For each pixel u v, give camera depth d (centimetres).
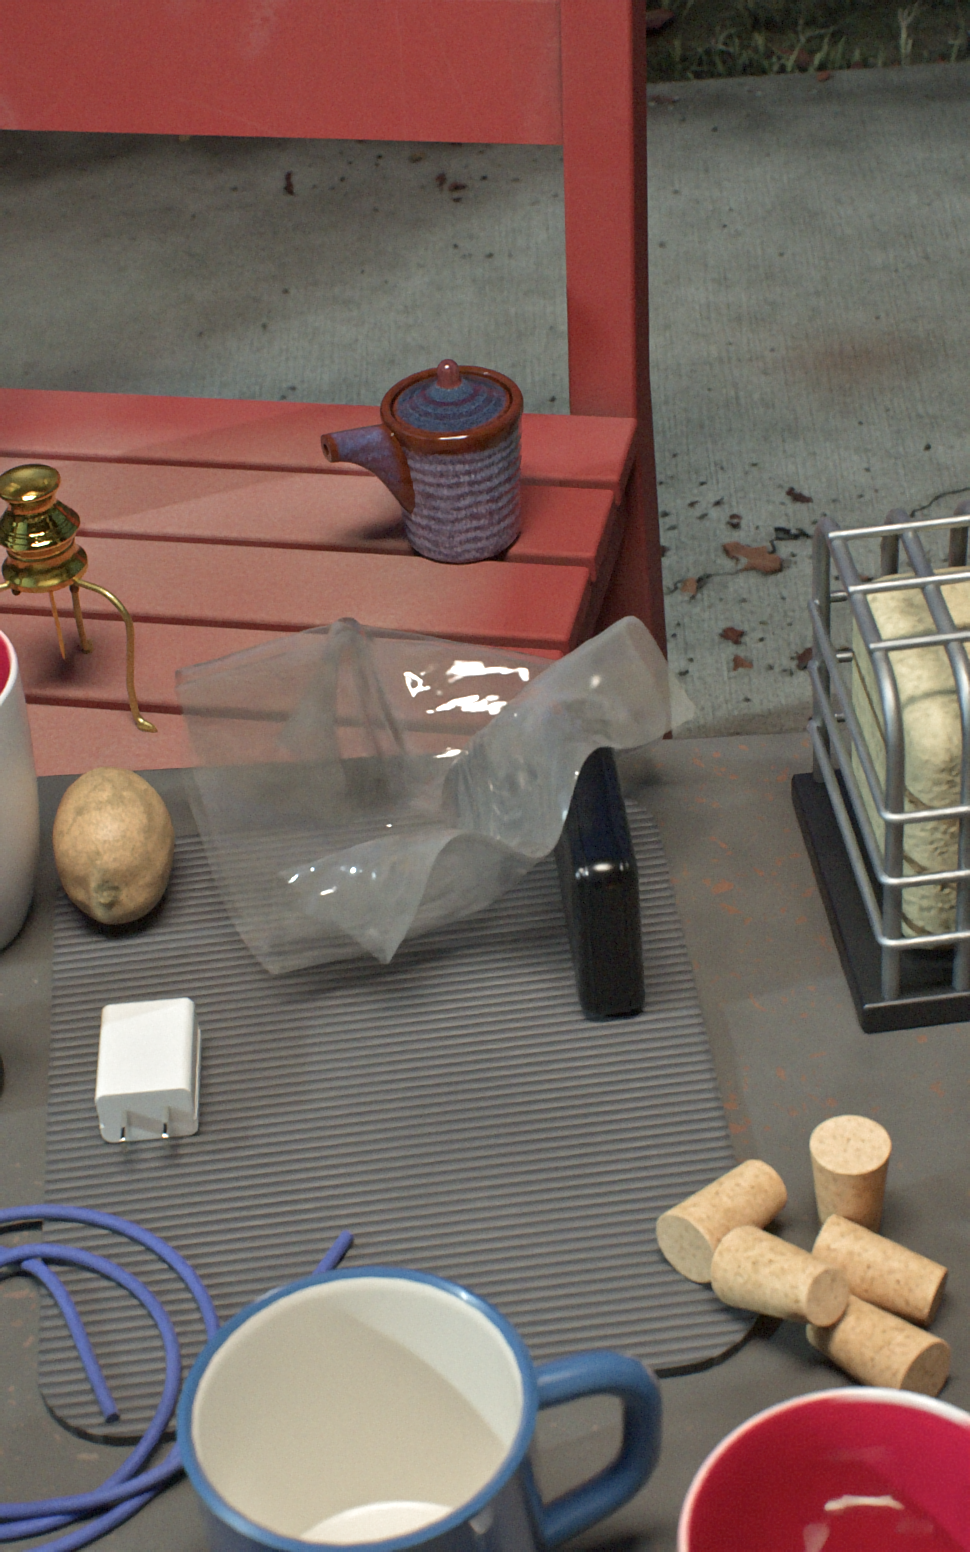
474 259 251.6
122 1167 85.1
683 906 93.3
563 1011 89.1
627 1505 74.6
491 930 92.4
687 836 96.1
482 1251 81.4
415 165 267.2
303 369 238.5
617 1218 82.0
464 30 138.9
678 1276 80.1
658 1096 85.8
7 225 263.5
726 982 90.3
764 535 213.7
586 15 135.9
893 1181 83.0
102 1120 85.3
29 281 254.5
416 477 132.0
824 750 93.4
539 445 143.1
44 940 94.3
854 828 94.0
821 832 93.9
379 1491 74.3
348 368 238.1
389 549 137.2
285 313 246.4
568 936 90.7
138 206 264.6
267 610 133.3
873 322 237.7
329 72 141.4
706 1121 84.8
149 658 130.9
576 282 142.4
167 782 100.6
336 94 141.9
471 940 92.0
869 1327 76.2
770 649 202.2
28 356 243.7
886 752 81.6
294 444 144.9
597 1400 77.4
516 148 268.5
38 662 131.3
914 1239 81.2
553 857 95.1
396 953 91.8
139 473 143.8
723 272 246.4
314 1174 84.3
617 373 144.3
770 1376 77.7
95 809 91.4
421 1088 86.8
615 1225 81.8
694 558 212.0
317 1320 69.9
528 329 241.1
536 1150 84.4
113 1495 75.2
